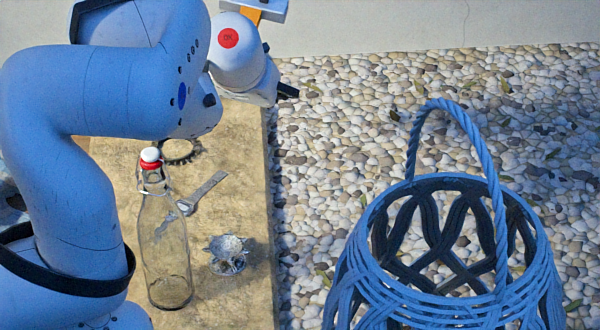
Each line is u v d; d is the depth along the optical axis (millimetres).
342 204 1804
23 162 1023
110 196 1073
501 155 1887
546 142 1910
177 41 1060
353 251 1186
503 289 1102
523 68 2066
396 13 2063
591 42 2128
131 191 1799
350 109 1989
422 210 1309
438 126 1945
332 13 2054
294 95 1601
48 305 1091
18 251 1099
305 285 1677
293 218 1786
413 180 1240
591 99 1996
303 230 1765
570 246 1720
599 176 1842
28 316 1089
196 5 1122
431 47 2117
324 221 1772
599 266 1689
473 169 1863
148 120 1024
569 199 1803
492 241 1331
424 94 2016
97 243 1075
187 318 1595
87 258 1078
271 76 1529
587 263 1695
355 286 1181
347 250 1203
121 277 1125
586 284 1663
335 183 1841
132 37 1114
